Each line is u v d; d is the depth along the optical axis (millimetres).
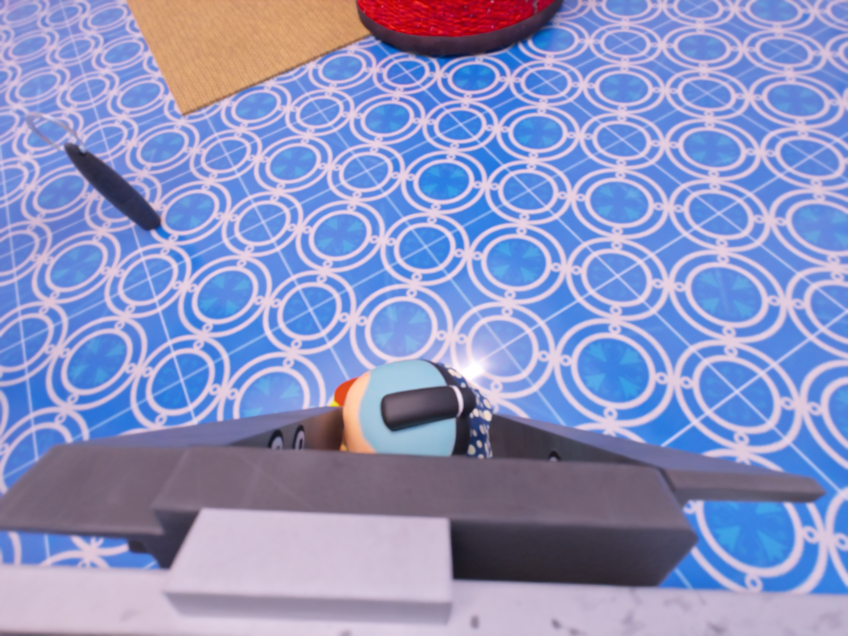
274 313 219
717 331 193
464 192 247
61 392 209
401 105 289
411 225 239
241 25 353
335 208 250
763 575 150
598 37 305
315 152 275
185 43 348
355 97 298
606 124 263
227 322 219
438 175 255
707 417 176
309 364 204
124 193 228
